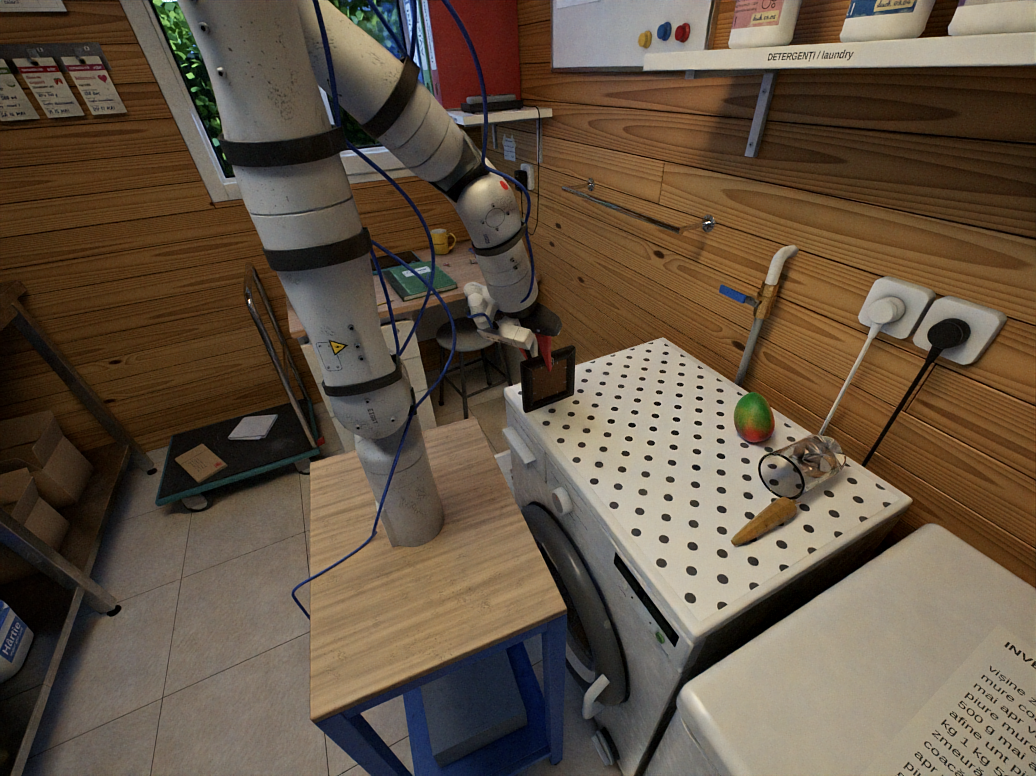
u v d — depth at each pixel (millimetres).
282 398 2144
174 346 1814
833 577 733
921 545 619
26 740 1041
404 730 1177
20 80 1269
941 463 695
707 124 886
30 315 1522
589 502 711
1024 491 613
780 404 934
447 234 1942
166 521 1766
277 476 1939
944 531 636
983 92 532
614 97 1099
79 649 1380
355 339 450
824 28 657
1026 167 519
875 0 498
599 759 1112
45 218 1445
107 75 1315
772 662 509
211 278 1742
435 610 610
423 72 1469
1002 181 541
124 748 1170
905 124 607
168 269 1665
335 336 442
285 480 1918
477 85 1417
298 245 382
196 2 279
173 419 1970
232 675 1302
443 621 597
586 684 942
